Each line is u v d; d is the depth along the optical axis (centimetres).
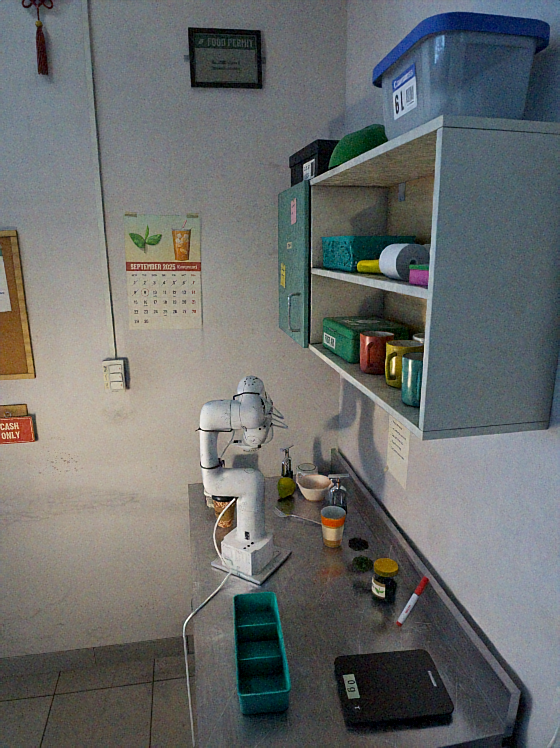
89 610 206.4
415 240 127.5
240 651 114.2
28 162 160.5
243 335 188.9
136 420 189.5
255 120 170.3
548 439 84.3
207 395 192.2
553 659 85.0
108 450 190.4
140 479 195.8
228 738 93.5
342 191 139.9
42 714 189.8
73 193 165.5
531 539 89.9
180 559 208.1
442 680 105.9
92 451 189.3
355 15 159.2
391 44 134.6
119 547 201.6
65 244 169.1
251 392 137.3
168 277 178.1
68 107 158.6
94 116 159.7
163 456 195.2
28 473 186.8
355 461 187.2
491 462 101.3
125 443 191.0
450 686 104.3
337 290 147.0
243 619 124.4
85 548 198.9
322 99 172.5
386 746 91.6
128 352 182.4
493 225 72.8
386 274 96.4
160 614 213.2
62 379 180.4
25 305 170.3
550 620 85.5
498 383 79.8
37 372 178.1
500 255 74.2
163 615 213.6
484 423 81.2
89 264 172.2
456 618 110.5
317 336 149.5
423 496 132.7
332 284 146.3
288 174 176.9
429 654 110.8
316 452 207.2
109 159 164.9
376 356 112.5
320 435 205.5
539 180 72.3
